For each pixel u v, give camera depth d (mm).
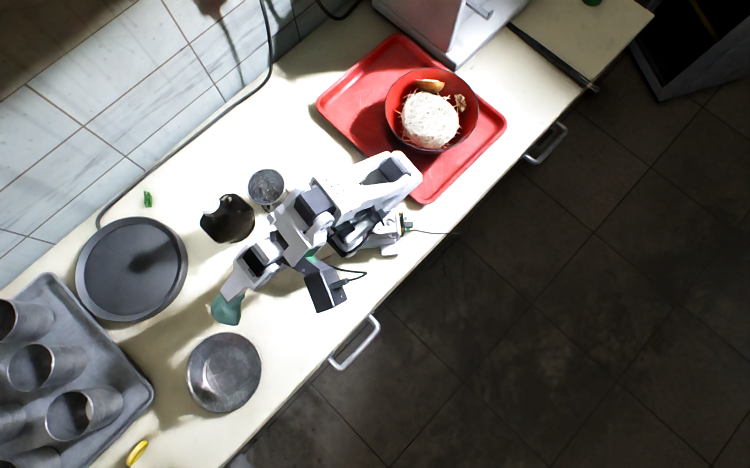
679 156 1628
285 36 745
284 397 613
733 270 1509
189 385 602
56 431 540
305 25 765
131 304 634
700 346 1440
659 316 1468
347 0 806
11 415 580
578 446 1360
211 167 711
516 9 751
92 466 591
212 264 667
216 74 684
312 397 1406
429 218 684
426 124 659
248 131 728
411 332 1460
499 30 760
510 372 1422
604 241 1541
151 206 685
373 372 1426
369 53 745
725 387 1405
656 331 1454
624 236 1545
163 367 625
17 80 461
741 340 1444
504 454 1356
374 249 671
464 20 736
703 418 1380
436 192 681
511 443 1364
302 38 786
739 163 1619
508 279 1506
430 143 660
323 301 403
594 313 1472
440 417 1387
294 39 770
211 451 594
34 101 491
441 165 706
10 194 556
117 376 622
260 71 762
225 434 600
